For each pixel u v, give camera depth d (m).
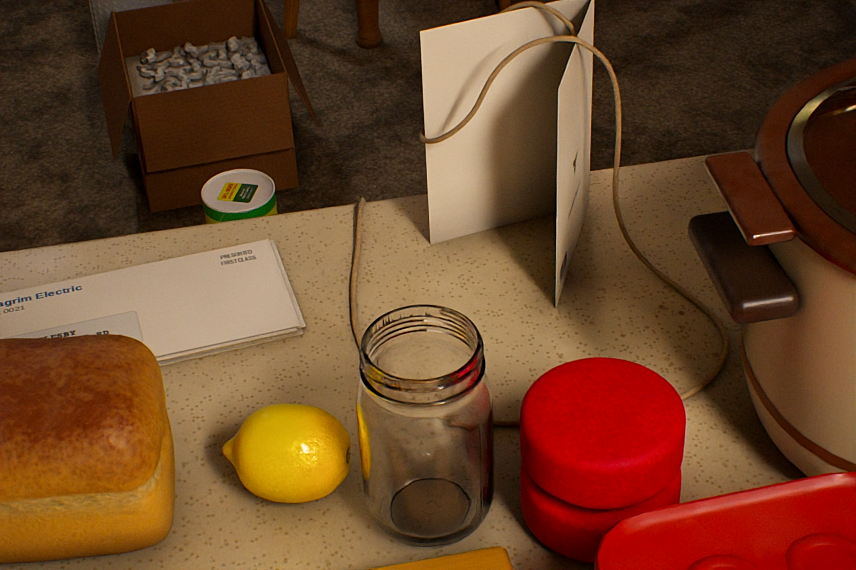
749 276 0.916
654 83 3.077
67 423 0.907
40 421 0.908
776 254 0.927
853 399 0.912
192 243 1.217
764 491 0.888
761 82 3.066
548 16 1.124
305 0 3.384
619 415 0.930
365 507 0.999
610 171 1.269
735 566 0.853
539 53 1.139
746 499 0.887
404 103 3.059
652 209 1.228
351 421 1.059
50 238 2.770
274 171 2.827
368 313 1.145
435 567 0.938
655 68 3.120
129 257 1.206
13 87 3.158
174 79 2.873
